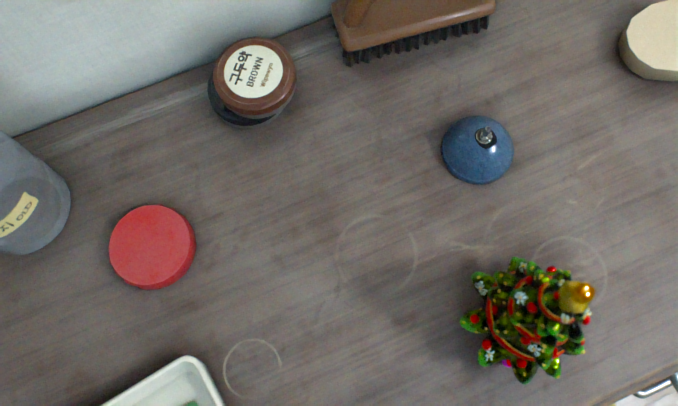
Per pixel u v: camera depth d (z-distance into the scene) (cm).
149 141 51.9
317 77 53.6
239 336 46.7
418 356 46.0
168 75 54.5
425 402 45.0
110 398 45.4
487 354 41.9
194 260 48.6
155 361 46.2
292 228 49.3
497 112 52.3
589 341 46.2
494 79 53.3
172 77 53.9
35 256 48.9
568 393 45.1
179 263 47.0
